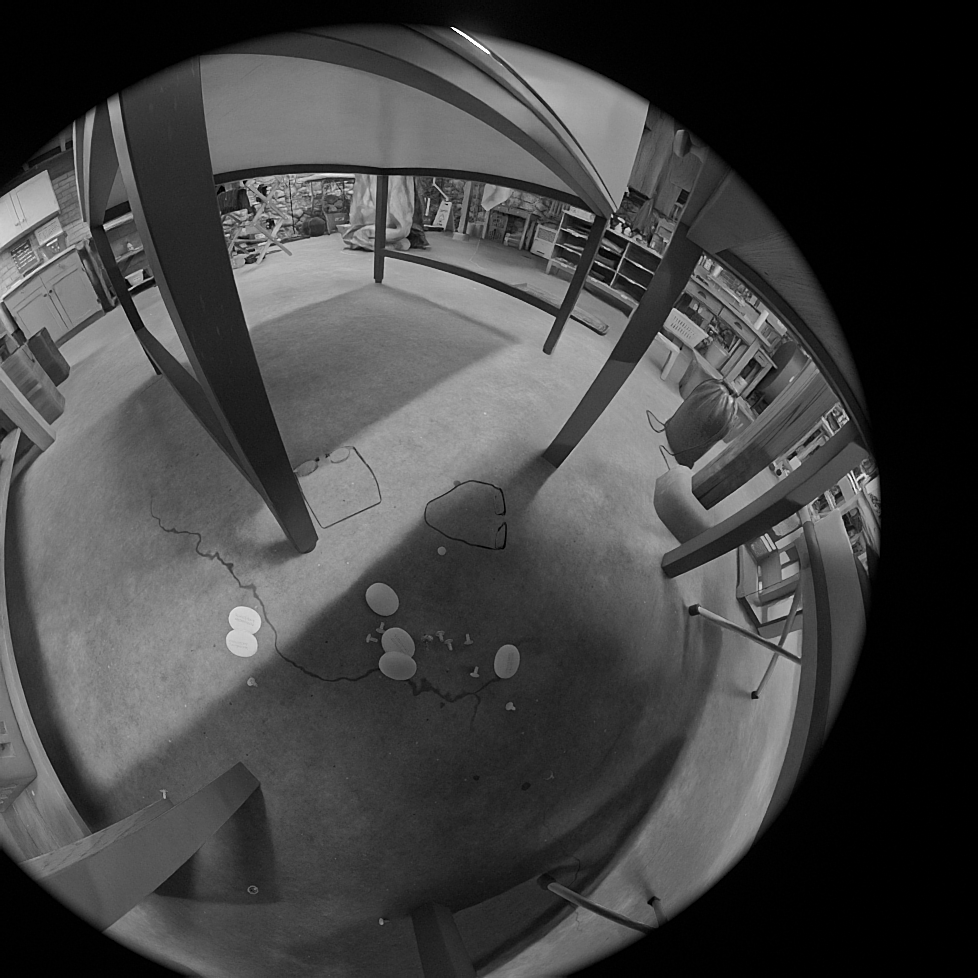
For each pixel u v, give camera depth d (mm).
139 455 648
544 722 383
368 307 1080
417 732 387
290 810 304
